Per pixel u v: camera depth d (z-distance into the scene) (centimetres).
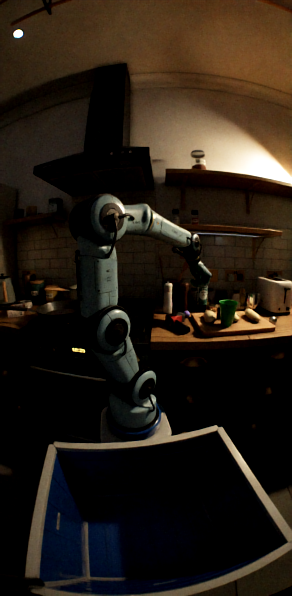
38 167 73.8
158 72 88.7
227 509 27.3
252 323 74.7
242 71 72.1
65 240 127.5
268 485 48.8
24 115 111.2
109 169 81.2
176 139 109.3
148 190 116.9
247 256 117.6
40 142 116.9
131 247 124.1
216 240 118.1
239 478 29.2
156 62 77.5
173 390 76.7
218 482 37.7
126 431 48.1
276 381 71.8
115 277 41.4
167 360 73.3
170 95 101.7
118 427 49.6
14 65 52.6
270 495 41.6
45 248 130.0
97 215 34.0
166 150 111.5
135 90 102.9
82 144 115.2
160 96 102.6
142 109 106.4
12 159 121.0
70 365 74.4
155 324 85.2
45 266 132.2
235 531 18.2
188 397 74.3
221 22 30.7
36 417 91.2
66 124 112.7
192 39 51.0
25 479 54.1
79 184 97.7
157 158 113.2
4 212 114.4
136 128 110.0
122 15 31.9
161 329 79.3
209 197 114.6
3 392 89.9
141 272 126.2
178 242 63.1
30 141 117.1
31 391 86.6
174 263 123.2
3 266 119.6
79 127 112.7
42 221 119.2
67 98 105.7
